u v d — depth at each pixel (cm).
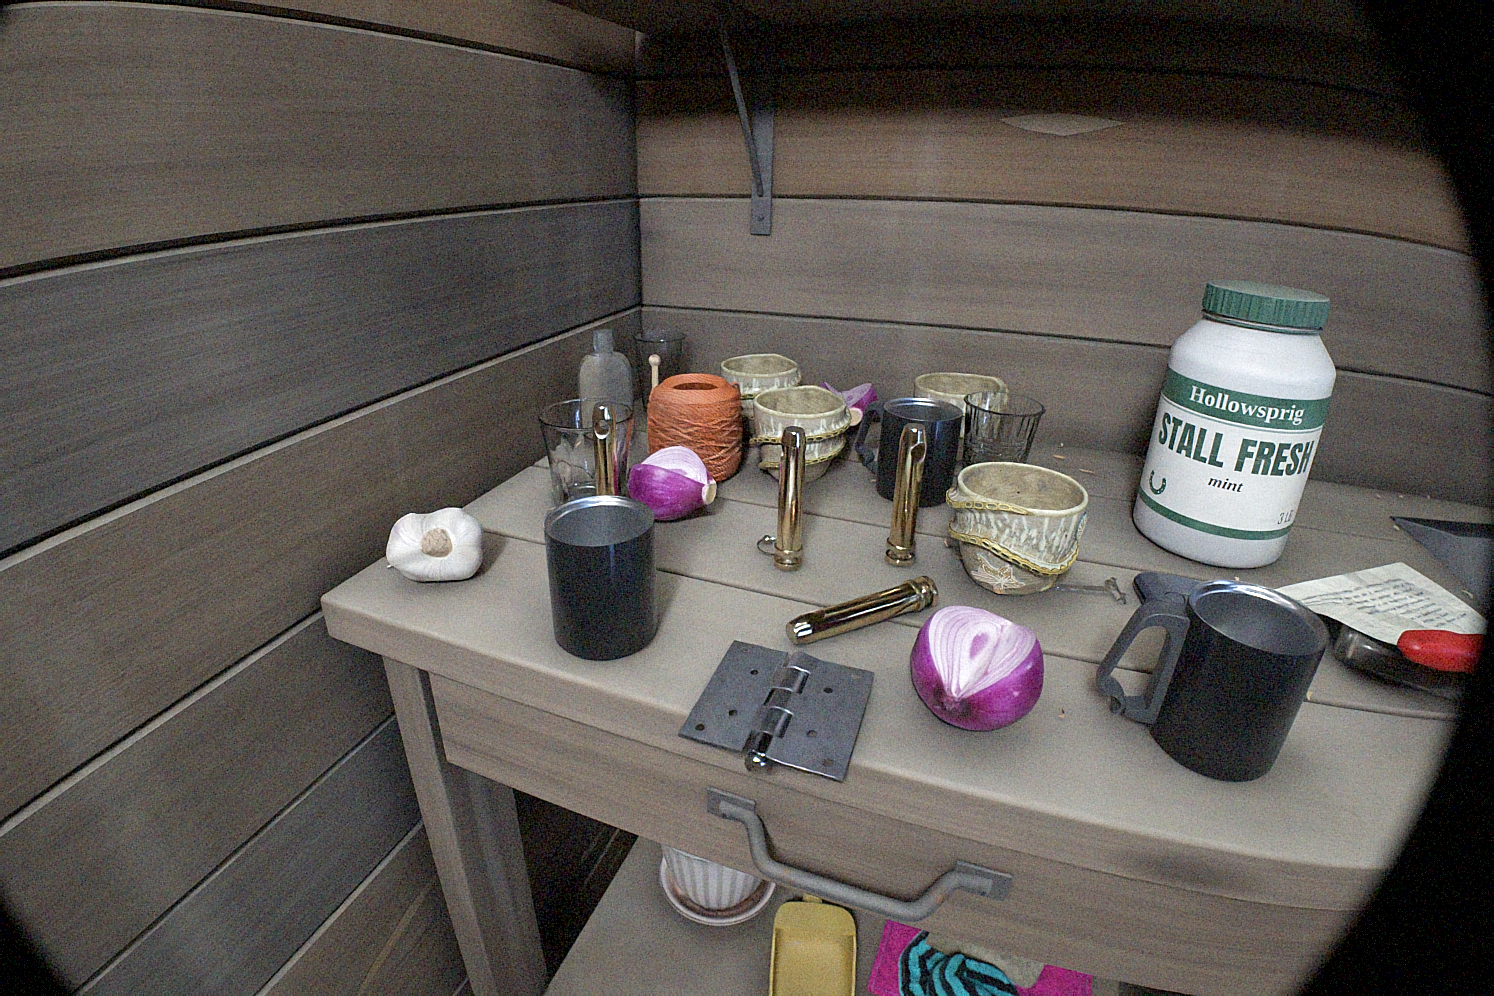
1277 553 52.6
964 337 80.1
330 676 54.8
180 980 43.3
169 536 41.2
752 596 51.4
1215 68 61.2
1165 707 36.0
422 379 60.2
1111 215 69.7
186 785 43.6
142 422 38.9
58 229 32.7
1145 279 70.5
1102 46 64.6
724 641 46.5
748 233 85.8
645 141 86.8
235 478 45.1
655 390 70.1
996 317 77.9
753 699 39.9
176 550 41.8
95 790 37.7
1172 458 54.2
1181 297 69.6
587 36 74.5
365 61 49.1
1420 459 64.1
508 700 52.1
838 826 43.6
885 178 77.5
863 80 74.7
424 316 59.3
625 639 44.4
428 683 56.0
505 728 53.5
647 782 49.2
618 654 44.5
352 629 51.2
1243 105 61.2
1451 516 59.7
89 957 36.5
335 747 56.1
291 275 46.9
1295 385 46.7
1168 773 34.7
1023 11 63.5
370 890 61.5
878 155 76.9
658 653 45.4
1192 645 34.0
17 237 30.9
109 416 37.0
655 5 65.3
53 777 35.2
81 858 36.7
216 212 41.0
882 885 44.0
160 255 38.4
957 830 35.8
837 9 66.6
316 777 54.4
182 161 38.4
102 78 33.1
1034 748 37.1
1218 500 51.6
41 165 31.2
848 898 39.7
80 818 36.8
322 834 55.7
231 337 43.5
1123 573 53.3
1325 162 59.7
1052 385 78.1
